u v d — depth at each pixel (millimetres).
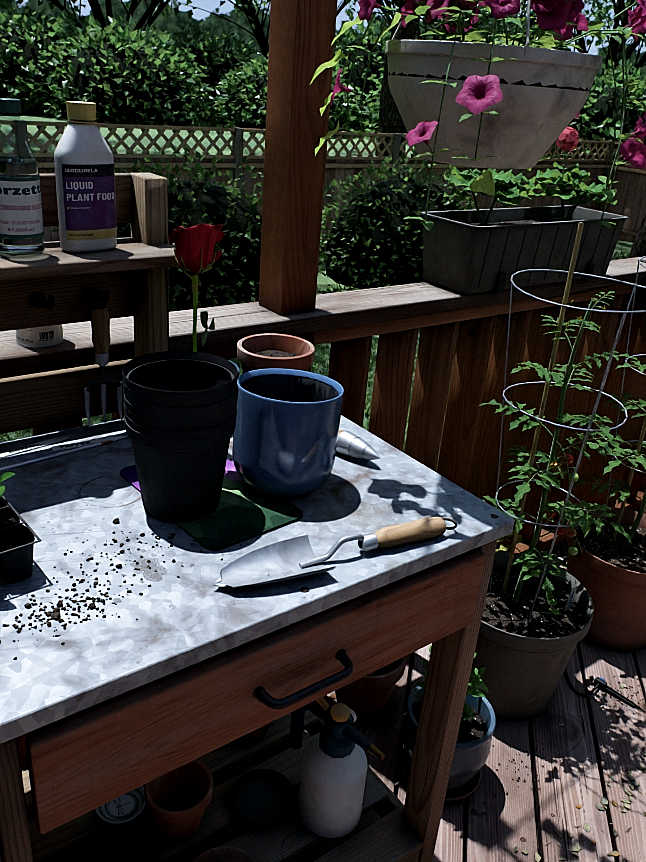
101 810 1414
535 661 1815
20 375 1247
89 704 771
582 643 2234
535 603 1945
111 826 1411
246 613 888
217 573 954
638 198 11889
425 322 1811
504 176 1738
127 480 1144
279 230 1491
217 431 992
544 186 2092
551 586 1715
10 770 768
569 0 963
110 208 1105
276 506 1105
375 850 1397
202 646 836
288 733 1633
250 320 1503
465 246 1766
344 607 989
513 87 951
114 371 1290
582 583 2183
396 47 1009
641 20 1019
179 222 5706
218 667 874
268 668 925
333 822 1388
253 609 895
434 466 2045
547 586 1716
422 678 2053
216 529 1038
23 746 1579
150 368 1059
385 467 1253
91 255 1095
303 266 1534
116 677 780
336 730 1350
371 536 1012
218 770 1537
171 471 999
